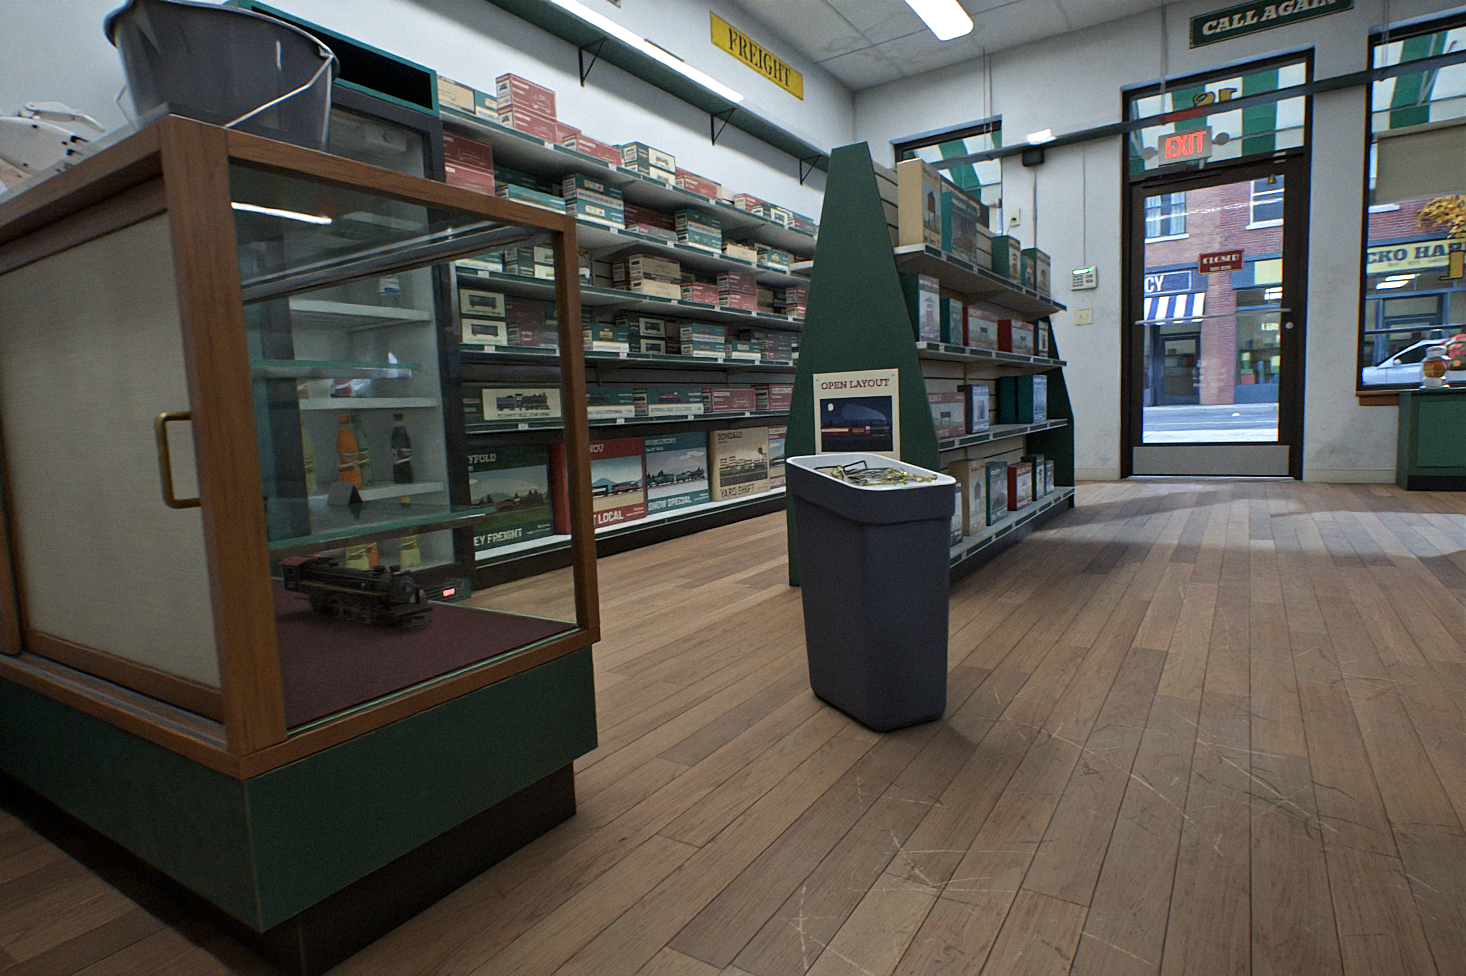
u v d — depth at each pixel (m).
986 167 7.317
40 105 1.153
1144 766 1.346
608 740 1.550
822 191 6.120
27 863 1.192
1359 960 0.872
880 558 1.465
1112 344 5.699
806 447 2.729
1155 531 3.596
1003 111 5.931
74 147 1.156
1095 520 3.984
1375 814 1.165
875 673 1.499
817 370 2.675
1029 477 3.750
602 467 3.633
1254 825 1.150
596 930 0.979
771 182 5.470
